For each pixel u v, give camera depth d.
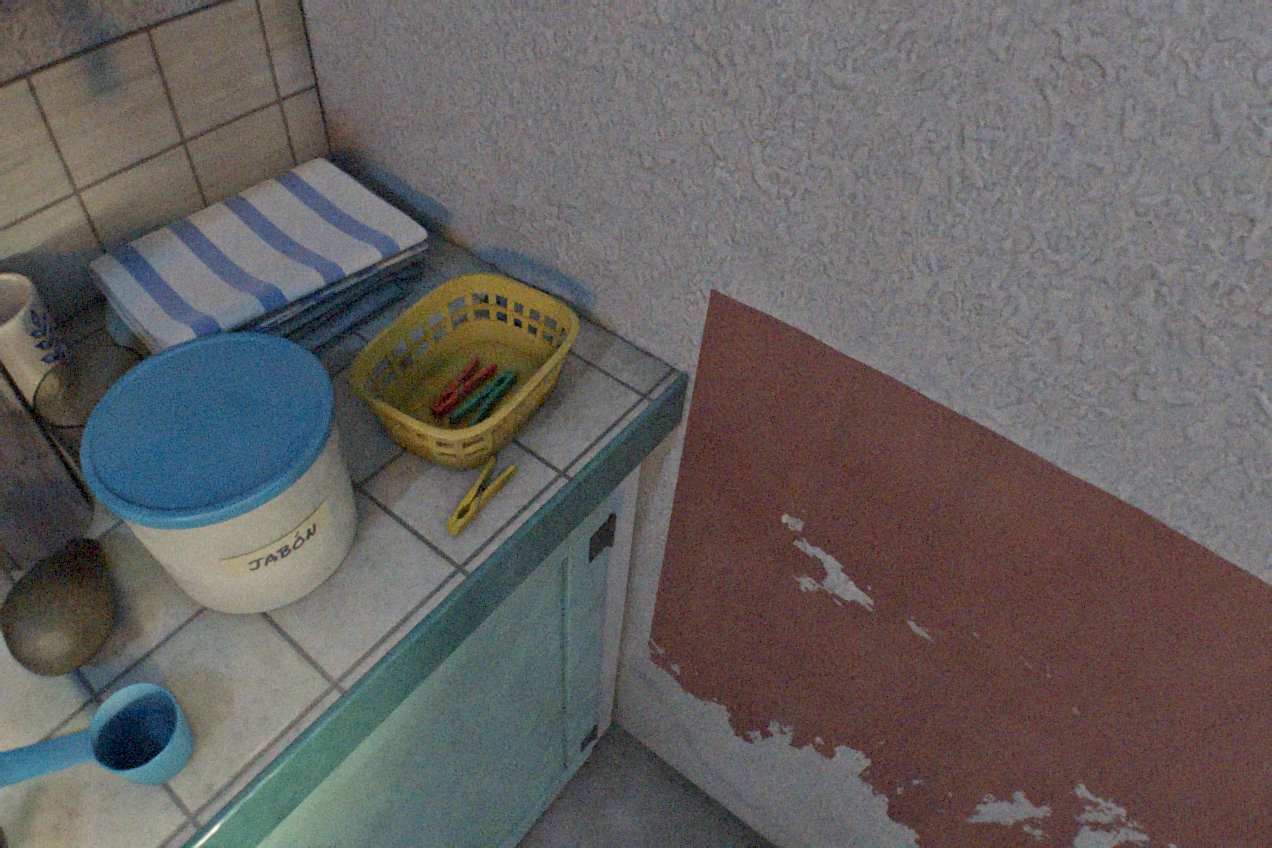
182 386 0.467
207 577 0.456
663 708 1.166
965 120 0.411
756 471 0.698
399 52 0.674
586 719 1.076
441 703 0.644
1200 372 0.403
